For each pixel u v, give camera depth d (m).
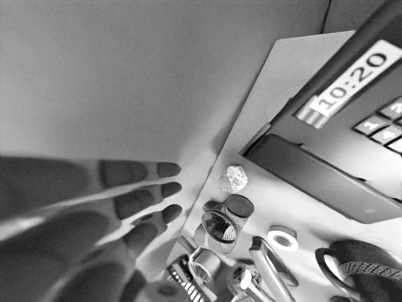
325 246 0.175
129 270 0.061
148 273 0.575
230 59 0.129
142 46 0.077
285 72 0.154
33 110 0.064
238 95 0.179
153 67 0.088
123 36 0.069
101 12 0.059
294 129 0.111
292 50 0.145
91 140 0.090
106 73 0.073
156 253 0.438
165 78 0.097
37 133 0.070
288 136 0.116
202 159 0.227
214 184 0.286
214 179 0.282
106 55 0.069
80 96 0.072
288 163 0.098
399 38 0.069
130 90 0.087
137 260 0.339
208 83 0.129
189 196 0.303
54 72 0.061
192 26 0.088
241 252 0.286
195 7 0.083
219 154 0.256
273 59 0.159
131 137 0.109
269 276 0.187
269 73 0.165
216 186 0.284
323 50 0.130
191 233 0.416
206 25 0.094
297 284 0.209
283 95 0.160
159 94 0.102
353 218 0.107
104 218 0.054
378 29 0.071
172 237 0.452
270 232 0.204
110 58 0.071
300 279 0.211
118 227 0.065
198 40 0.097
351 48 0.077
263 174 0.206
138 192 0.085
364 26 0.073
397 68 0.075
